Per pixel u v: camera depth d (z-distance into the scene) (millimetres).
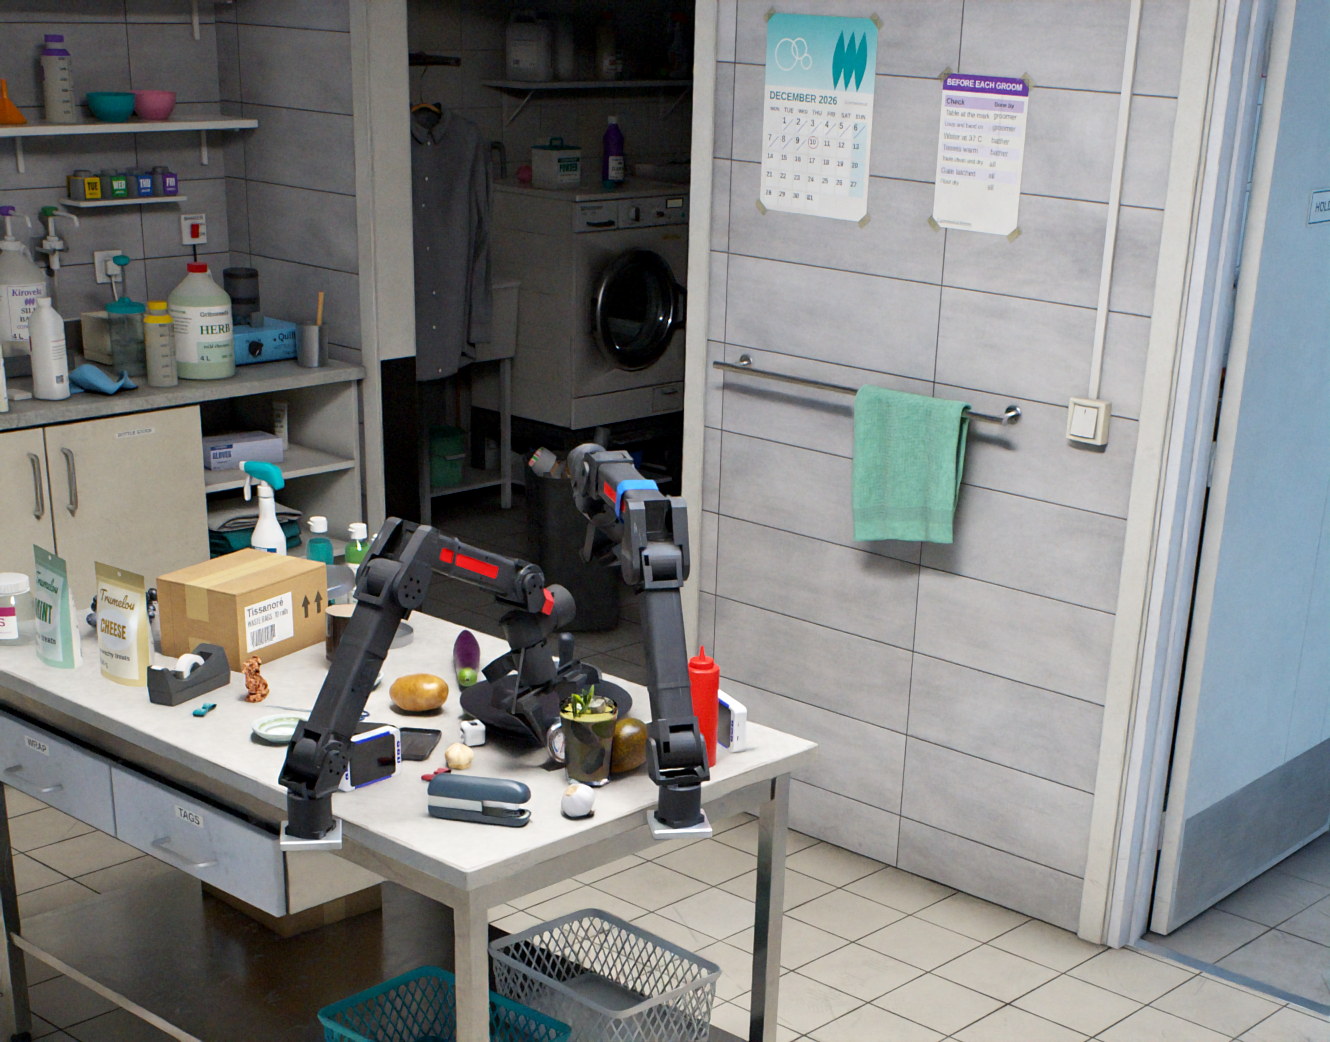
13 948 3910
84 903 4017
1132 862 4480
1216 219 3925
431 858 2877
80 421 5093
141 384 5310
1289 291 4144
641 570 2931
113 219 5639
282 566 3666
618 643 6447
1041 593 4415
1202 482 4195
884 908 4708
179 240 5807
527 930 3652
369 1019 3623
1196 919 4714
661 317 7953
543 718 3272
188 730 3295
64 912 3976
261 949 3859
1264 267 4027
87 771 3464
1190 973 4458
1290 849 5051
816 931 4583
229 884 3270
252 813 3214
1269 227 3994
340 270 5634
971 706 4628
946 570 4565
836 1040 4123
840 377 4605
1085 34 3974
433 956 3858
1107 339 4133
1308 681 4825
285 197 5699
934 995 4319
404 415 5747
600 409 7879
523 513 7892
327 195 5579
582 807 2997
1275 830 4934
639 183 7934
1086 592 4339
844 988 4333
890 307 4460
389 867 3013
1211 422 4147
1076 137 4049
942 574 4575
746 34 4504
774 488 4827
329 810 2884
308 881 3217
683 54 8298
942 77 4210
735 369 4691
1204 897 4715
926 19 4196
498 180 7847
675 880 4809
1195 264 3961
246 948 3860
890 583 4680
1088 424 4179
